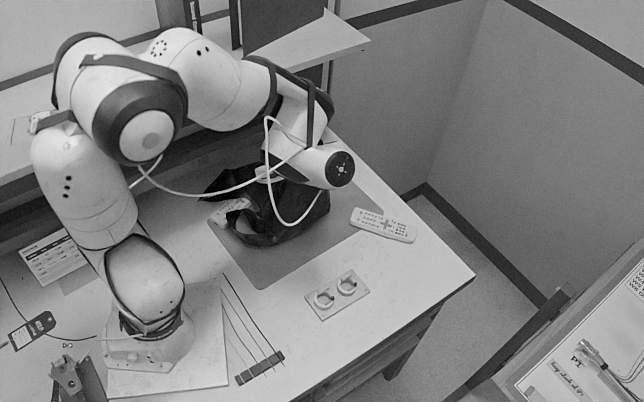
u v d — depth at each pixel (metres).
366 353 1.045
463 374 1.901
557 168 1.714
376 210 1.304
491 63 1.777
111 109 0.467
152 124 0.489
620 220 1.554
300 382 0.986
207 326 1.047
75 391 0.864
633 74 1.307
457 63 1.845
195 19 0.824
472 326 2.049
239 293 1.121
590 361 1.011
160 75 0.511
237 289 1.128
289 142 0.831
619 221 1.559
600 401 0.962
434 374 1.900
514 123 1.808
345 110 1.635
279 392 0.969
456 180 2.267
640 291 1.156
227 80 0.600
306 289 1.136
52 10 0.842
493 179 2.043
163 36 0.559
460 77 1.937
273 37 1.008
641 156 1.392
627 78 1.329
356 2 1.302
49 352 0.993
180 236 1.223
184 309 1.072
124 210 0.627
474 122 1.998
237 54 0.978
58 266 1.097
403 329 1.098
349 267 1.182
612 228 1.597
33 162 0.524
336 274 1.167
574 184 1.673
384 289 1.144
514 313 2.095
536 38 1.553
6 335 1.010
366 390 1.849
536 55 1.584
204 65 0.564
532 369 1.014
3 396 0.918
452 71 1.866
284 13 0.988
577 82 1.489
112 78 0.487
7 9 0.789
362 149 1.882
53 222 1.096
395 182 2.271
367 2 1.326
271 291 1.129
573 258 1.816
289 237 1.200
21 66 0.880
